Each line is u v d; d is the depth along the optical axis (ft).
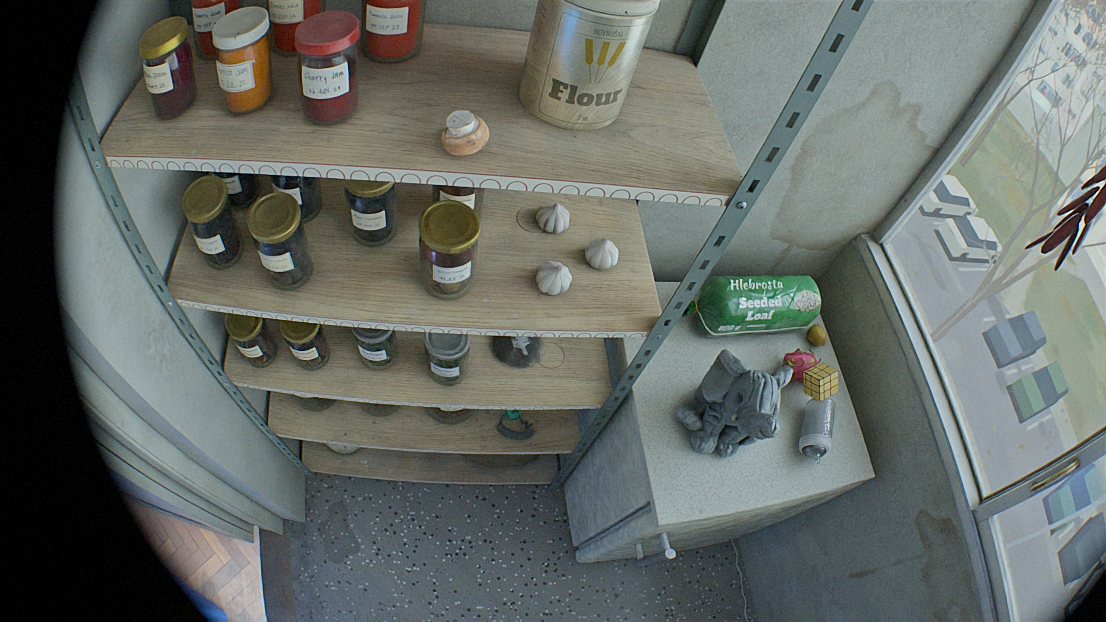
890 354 3.779
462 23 2.336
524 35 2.383
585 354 3.704
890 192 3.944
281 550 3.711
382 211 2.410
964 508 2.766
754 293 3.761
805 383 3.628
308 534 4.006
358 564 4.025
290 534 3.908
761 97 3.017
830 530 4.049
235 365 2.705
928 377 3.451
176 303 1.926
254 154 1.479
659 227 3.778
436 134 1.798
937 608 2.623
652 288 2.952
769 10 2.563
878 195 3.945
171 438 2.032
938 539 2.876
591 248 2.878
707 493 3.078
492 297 2.614
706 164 2.121
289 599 3.370
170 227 2.049
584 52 1.767
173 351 2.018
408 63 2.017
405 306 2.420
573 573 4.748
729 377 3.065
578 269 2.890
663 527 2.949
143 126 1.347
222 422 2.594
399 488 4.786
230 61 1.385
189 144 1.394
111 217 1.407
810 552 4.234
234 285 2.116
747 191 2.034
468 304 2.545
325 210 2.605
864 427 3.928
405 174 1.678
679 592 4.864
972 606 2.329
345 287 2.365
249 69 1.448
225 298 2.051
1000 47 2.900
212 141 1.443
